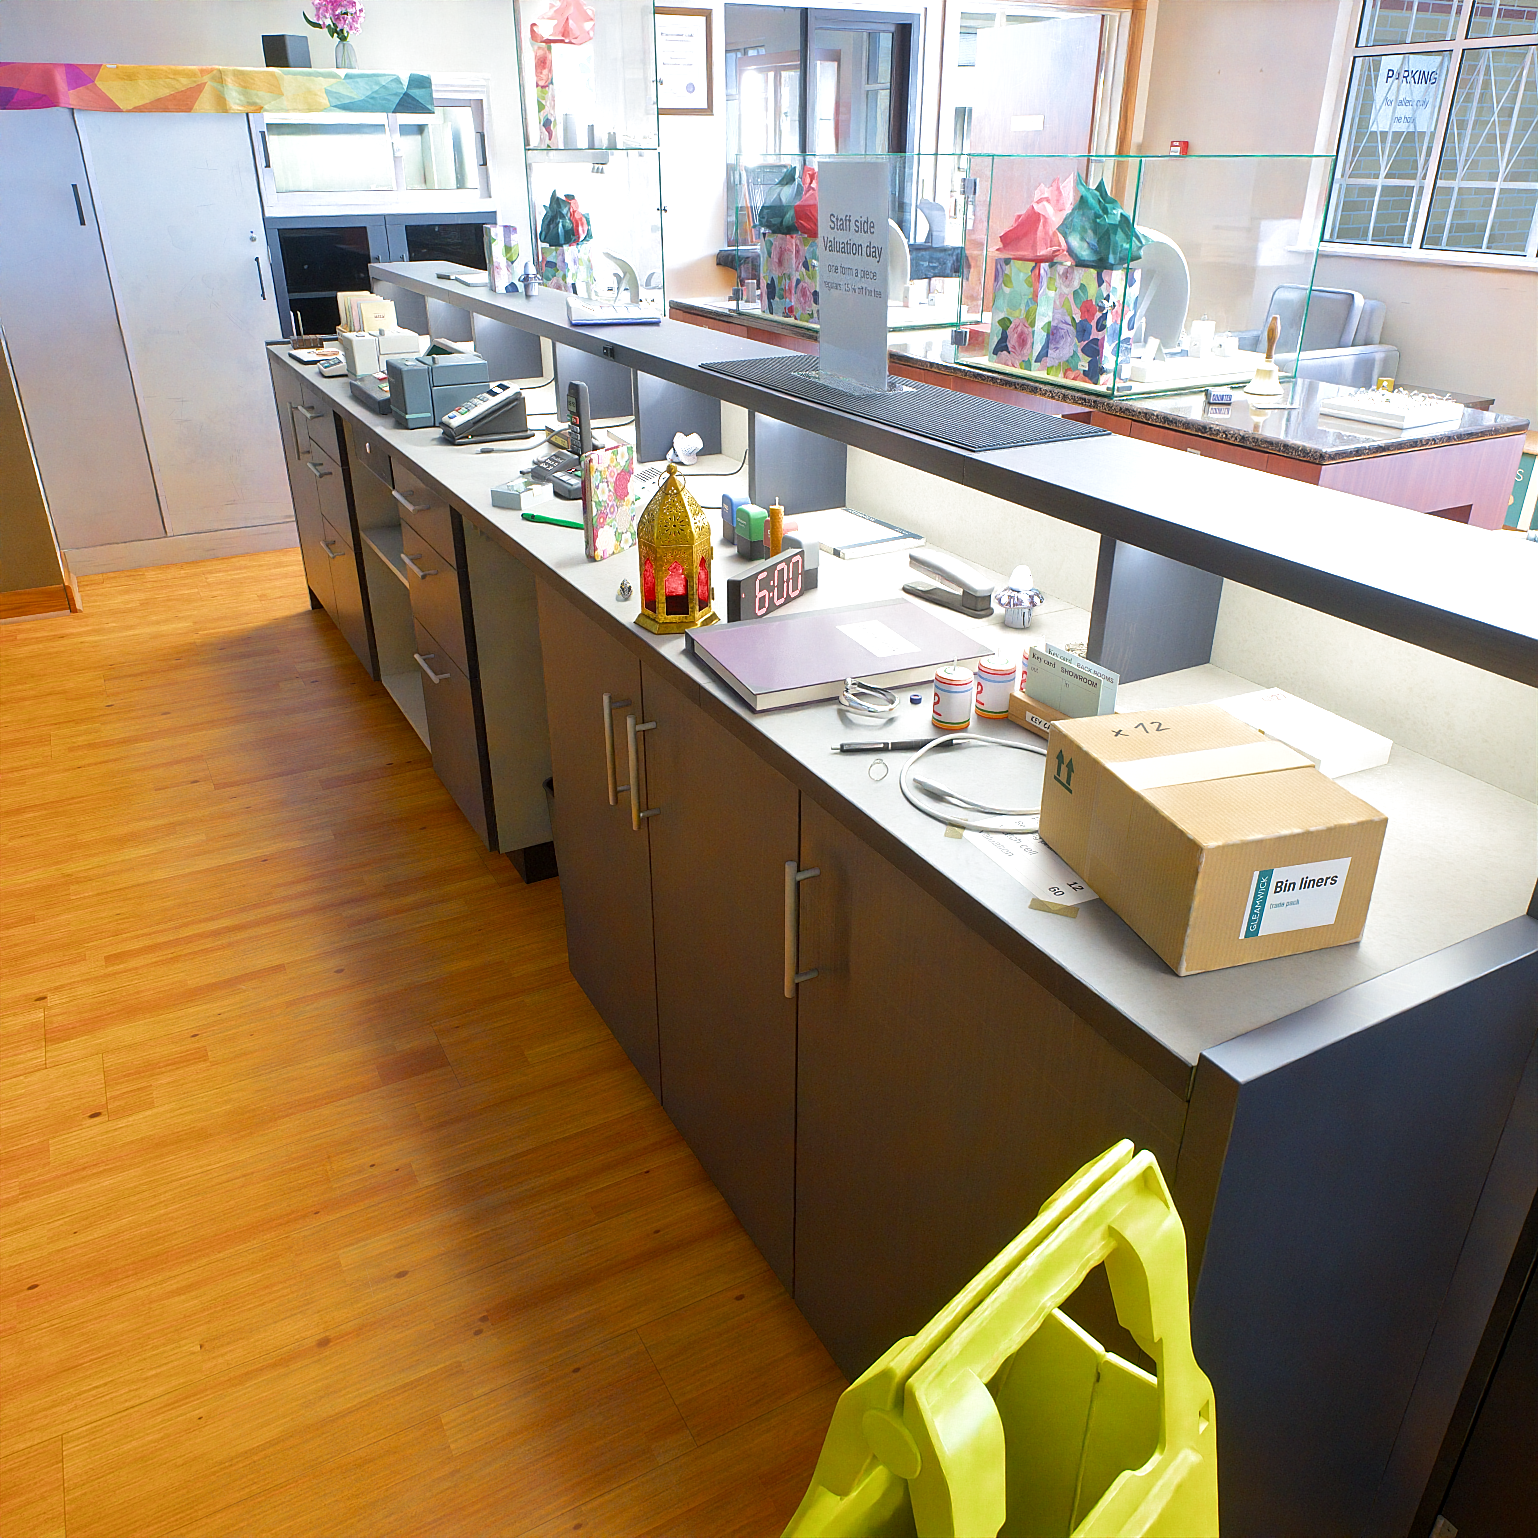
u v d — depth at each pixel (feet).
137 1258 5.751
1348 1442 3.712
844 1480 1.814
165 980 7.679
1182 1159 2.788
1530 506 16.245
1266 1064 2.627
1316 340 18.749
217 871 8.838
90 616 13.677
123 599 14.192
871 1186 4.265
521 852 8.607
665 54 17.751
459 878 8.750
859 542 6.115
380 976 7.714
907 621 4.977
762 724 4.278
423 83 14.629
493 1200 6.068
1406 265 18.403
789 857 4.280
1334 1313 3.278
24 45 14.369
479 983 7.648
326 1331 5.395
